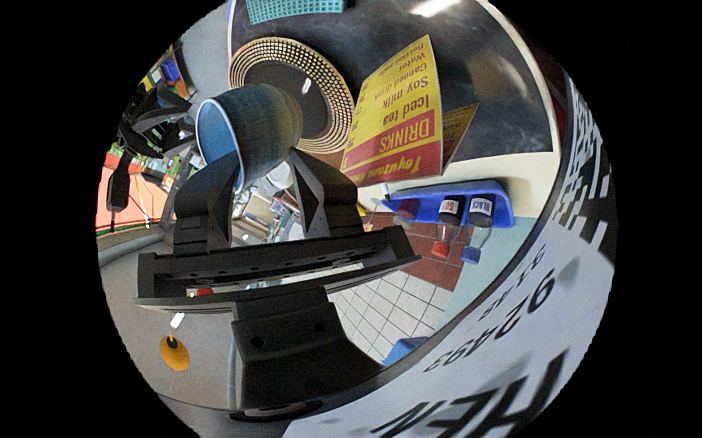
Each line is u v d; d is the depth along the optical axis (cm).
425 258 42.7
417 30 5.6
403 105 8.1
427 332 31.3
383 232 9.2
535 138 8.0
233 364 111.9
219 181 5.9
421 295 38.2
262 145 8.7
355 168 12.1
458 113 10.6
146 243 145.7
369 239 8.3
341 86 14.9
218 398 56.2
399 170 7.9
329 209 7.9
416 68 7.1
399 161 8.0
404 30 6.1
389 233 9.1
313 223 9.4
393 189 41.0
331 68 12.2
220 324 194.2
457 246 36.1
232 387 76.4
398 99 8.5
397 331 37.8
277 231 592.0
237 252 5.2
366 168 10.7
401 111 8.2
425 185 32.0
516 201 18.9
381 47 9.0
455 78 9.1
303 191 11.1
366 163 10.8
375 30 6.9
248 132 7.3
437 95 5.8
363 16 5.3
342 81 13.9
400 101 8.3
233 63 10.6
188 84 64.3
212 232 5.4
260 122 7.7
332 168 9.5
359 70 12.9
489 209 19.9
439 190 26.7
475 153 16.9
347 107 18.2
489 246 28.7
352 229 8.0
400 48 8.4
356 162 12.1
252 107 6.9
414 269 44.1
